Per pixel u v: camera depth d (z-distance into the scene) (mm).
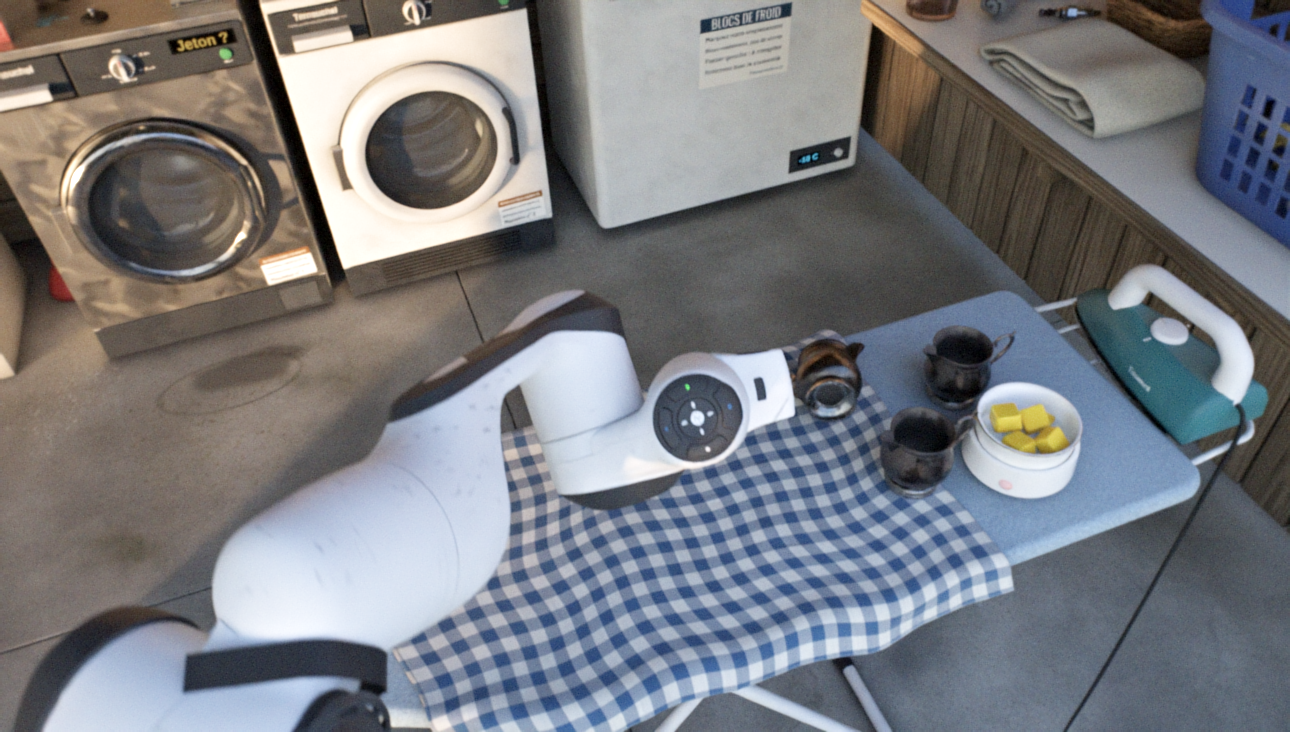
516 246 2880
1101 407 1210
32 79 2137
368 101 2398
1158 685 1873
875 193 3076
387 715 541
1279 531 2112
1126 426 1186
